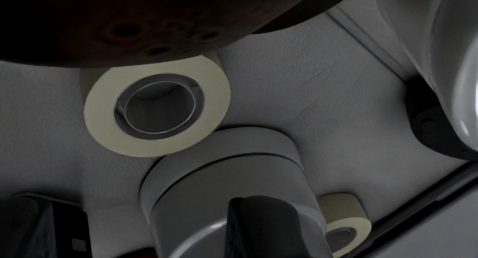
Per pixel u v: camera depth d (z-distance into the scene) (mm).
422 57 118
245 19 57
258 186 214
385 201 342
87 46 54
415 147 300
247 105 226
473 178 331
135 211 260
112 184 238
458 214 345
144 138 193
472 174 331
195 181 218
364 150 285
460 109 108
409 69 243
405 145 295
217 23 55
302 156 270
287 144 243
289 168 230
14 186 218
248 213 90
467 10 95
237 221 90
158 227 226
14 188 219
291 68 217
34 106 189
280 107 234
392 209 356
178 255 213
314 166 281
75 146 212
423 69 122
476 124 113
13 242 78
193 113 197
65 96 190
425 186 344
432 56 111
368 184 317
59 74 182
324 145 269
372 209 346
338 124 259
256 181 215
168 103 202
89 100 170
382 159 299
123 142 191
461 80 101
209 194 212
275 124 242
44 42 51
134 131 193
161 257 223
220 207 208
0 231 80
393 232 352
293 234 87
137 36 52
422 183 339
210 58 174
